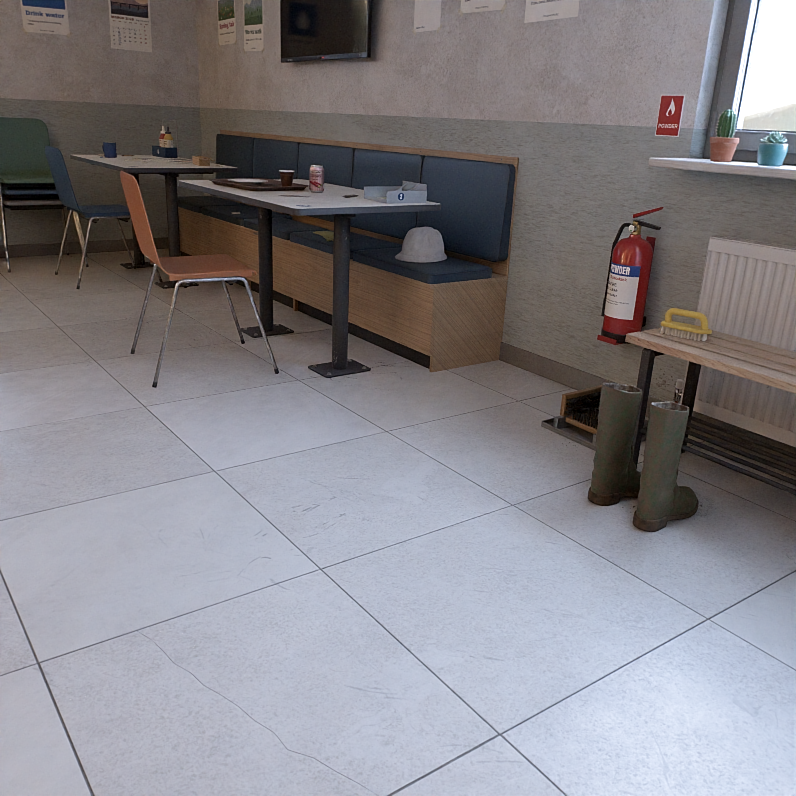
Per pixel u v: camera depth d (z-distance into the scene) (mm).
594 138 3054
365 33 4019
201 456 2533
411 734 1429
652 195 2884
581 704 1523
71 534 2039
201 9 5746
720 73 2670
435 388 3277
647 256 2822
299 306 4434
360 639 1682
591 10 2966
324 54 4363
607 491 2312
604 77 2969
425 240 3541
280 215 4936
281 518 2170
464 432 2828
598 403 2943
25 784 1287
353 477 2435
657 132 2819
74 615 1717
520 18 3260
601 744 1426
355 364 3518
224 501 2248
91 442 2599
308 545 2040
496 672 1601
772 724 1494
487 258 3564
